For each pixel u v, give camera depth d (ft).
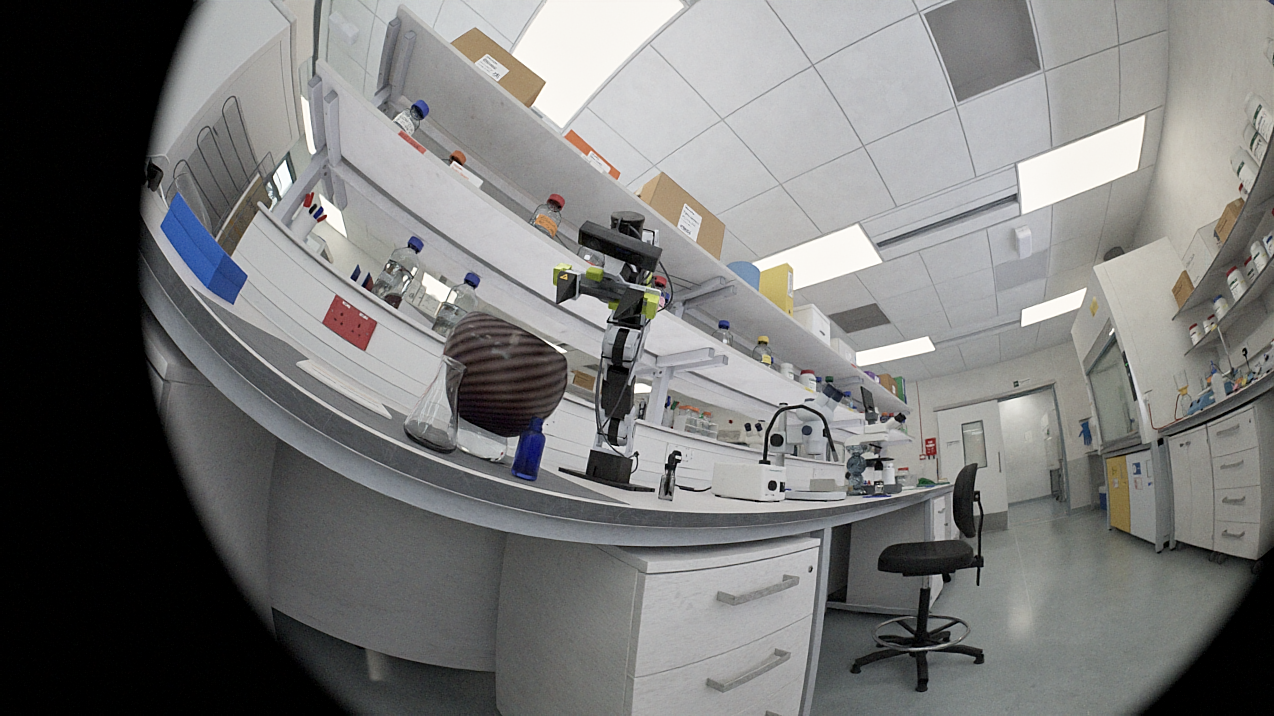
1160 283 4.676
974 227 7.714
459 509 0.695
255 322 0.520
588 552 1.303
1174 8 1.847
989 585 4.662
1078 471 9.505
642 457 3.716
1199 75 2.030
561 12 4.517
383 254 12.660
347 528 0.955
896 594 4.484
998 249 8.241
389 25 1.659
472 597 1.499
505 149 3.113
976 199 7.034
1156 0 2.084
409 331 2.156
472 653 1.099
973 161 6.184
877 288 10.352
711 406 26.467
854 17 4.408
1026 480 17.350
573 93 5.870
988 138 5.674
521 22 4.574
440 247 2.694
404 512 1.468
